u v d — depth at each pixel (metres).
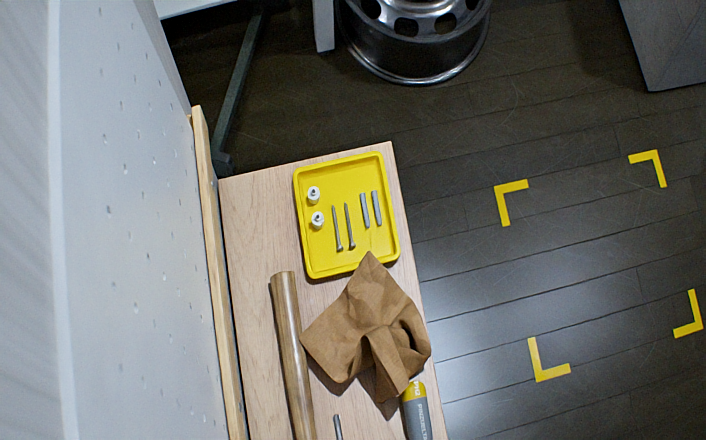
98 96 0.385
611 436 1.616
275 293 0.910
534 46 1.908
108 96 0.405
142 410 0.373
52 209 0.304
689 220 1.769
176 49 1.901
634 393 1.644
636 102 1.865
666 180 1.800
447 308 1.705
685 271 1.730
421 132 1.833
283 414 0.889
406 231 0.956
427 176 1.799
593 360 1.668
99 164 0.370
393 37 1.693
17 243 0.260
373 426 0.885
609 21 1.935
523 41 1.912
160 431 0.399
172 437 0.423
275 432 0.882
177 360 0.472
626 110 1.856
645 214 1.773
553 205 1.779
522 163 1.810
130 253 0.403
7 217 0.253
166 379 0.435
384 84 1.871
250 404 0.892
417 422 0.857
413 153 1.816
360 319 0.911
